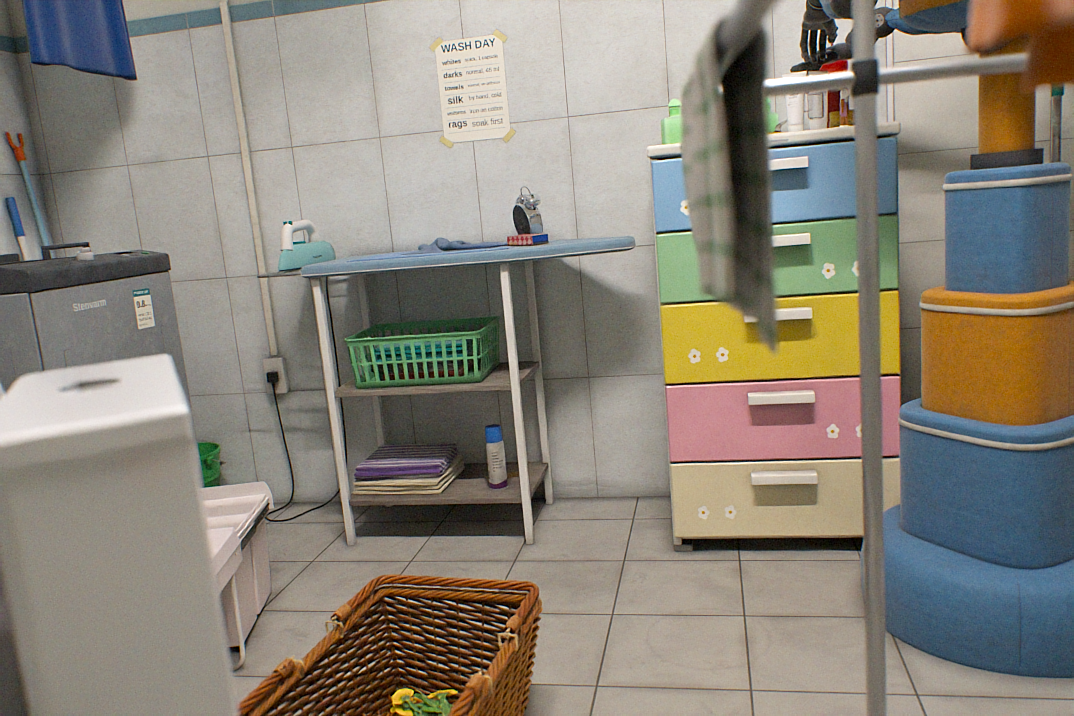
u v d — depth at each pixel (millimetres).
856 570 2134
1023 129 1667
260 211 2846
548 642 1921
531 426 2808
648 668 1781
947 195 1754
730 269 679
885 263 2073
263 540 2257
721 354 2190
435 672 1702
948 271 1779
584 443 2784
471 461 2872
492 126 2643
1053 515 1656
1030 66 592
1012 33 547
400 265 2369
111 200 2943
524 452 2426
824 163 2056
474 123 2652
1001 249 1668
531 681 1650
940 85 2393
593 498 2806
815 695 1637
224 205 2866
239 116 2781
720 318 2174
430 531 2647
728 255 679
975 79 2373
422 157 2706
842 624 1885
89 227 2979
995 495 1680
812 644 1815
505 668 1470
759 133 688
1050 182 1647
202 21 2759
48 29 2380
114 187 2931
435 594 1692
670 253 2167
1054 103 2206
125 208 2938
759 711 1603
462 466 2760
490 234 2711
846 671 1706
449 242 2472
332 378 2500
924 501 1825
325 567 2446
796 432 2192
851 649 1783
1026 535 1661
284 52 2726
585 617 2020
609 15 2517
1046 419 1670
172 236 2925
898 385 2122
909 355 2546
